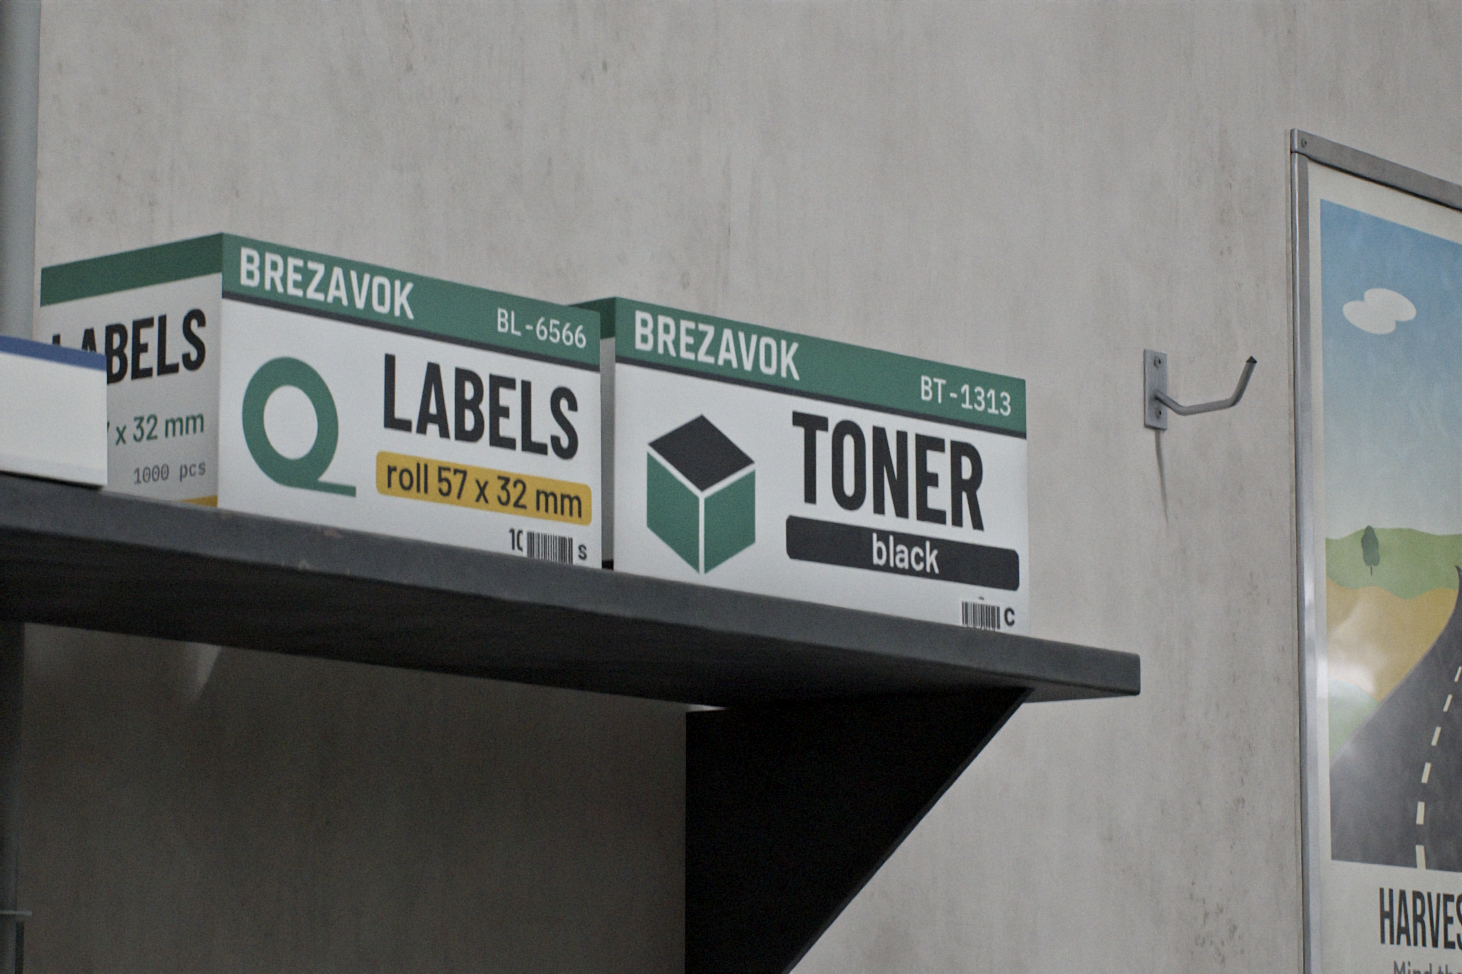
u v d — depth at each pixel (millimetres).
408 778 2119
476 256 2193
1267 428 2791
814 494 2085
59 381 1629
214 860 2010
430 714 2136
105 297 1827
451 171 2183
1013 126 2589
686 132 2338
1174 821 2663
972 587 2165
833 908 2216
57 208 1967
